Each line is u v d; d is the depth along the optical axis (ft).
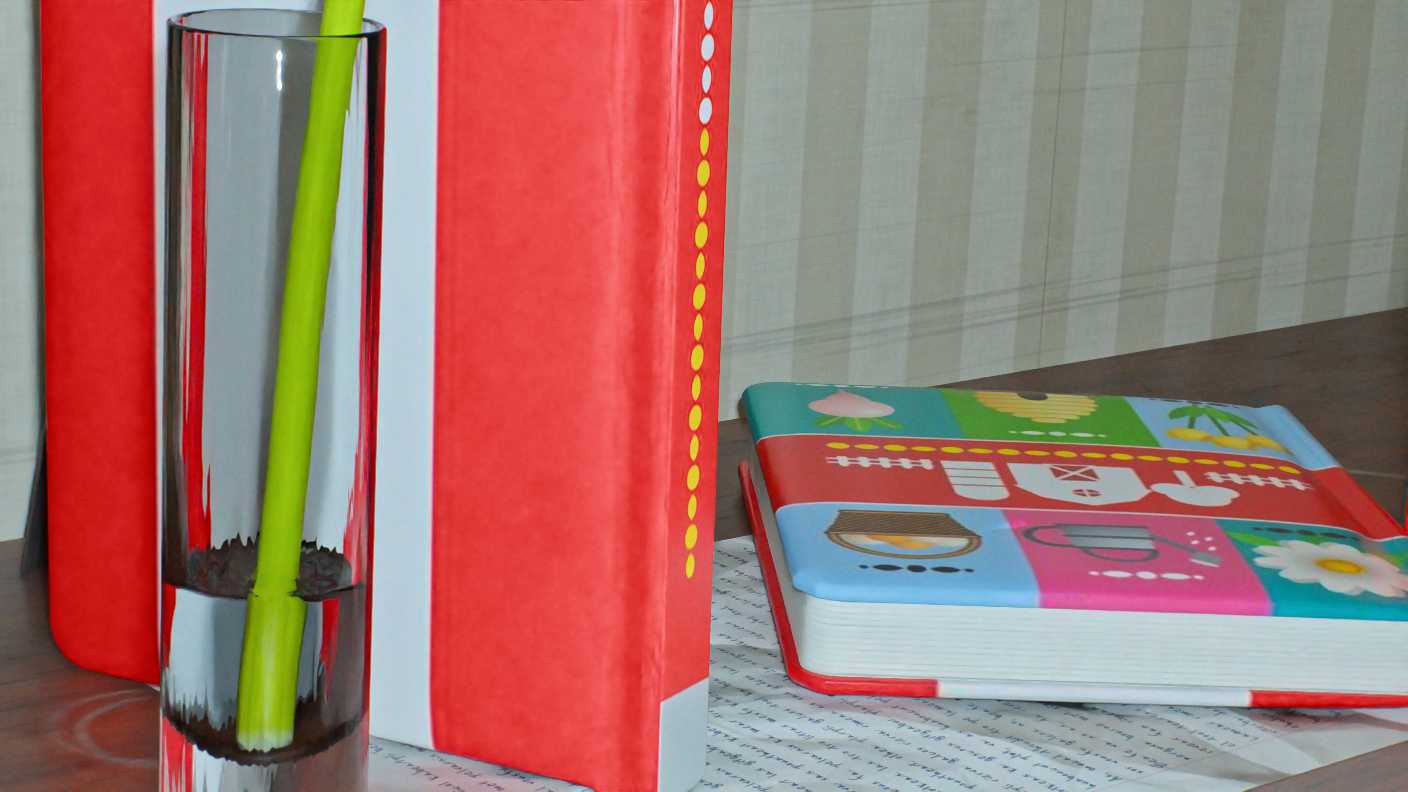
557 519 2.188
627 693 2.199
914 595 2.421
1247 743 2.404
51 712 2.343
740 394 3.340
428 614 2.253
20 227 2.730
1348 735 2.433
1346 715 2.478
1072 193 3.618
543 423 2.178
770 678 2.496
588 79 2.111
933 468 2.748
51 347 2.384
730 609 2.666
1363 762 2.378
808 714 2.418
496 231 2.165
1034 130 3.553
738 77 3.242
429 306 2.202
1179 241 3.763
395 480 2.244
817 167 3.343
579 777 2.227
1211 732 2.424
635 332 2.141
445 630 2.249
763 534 2.815
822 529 2.548
